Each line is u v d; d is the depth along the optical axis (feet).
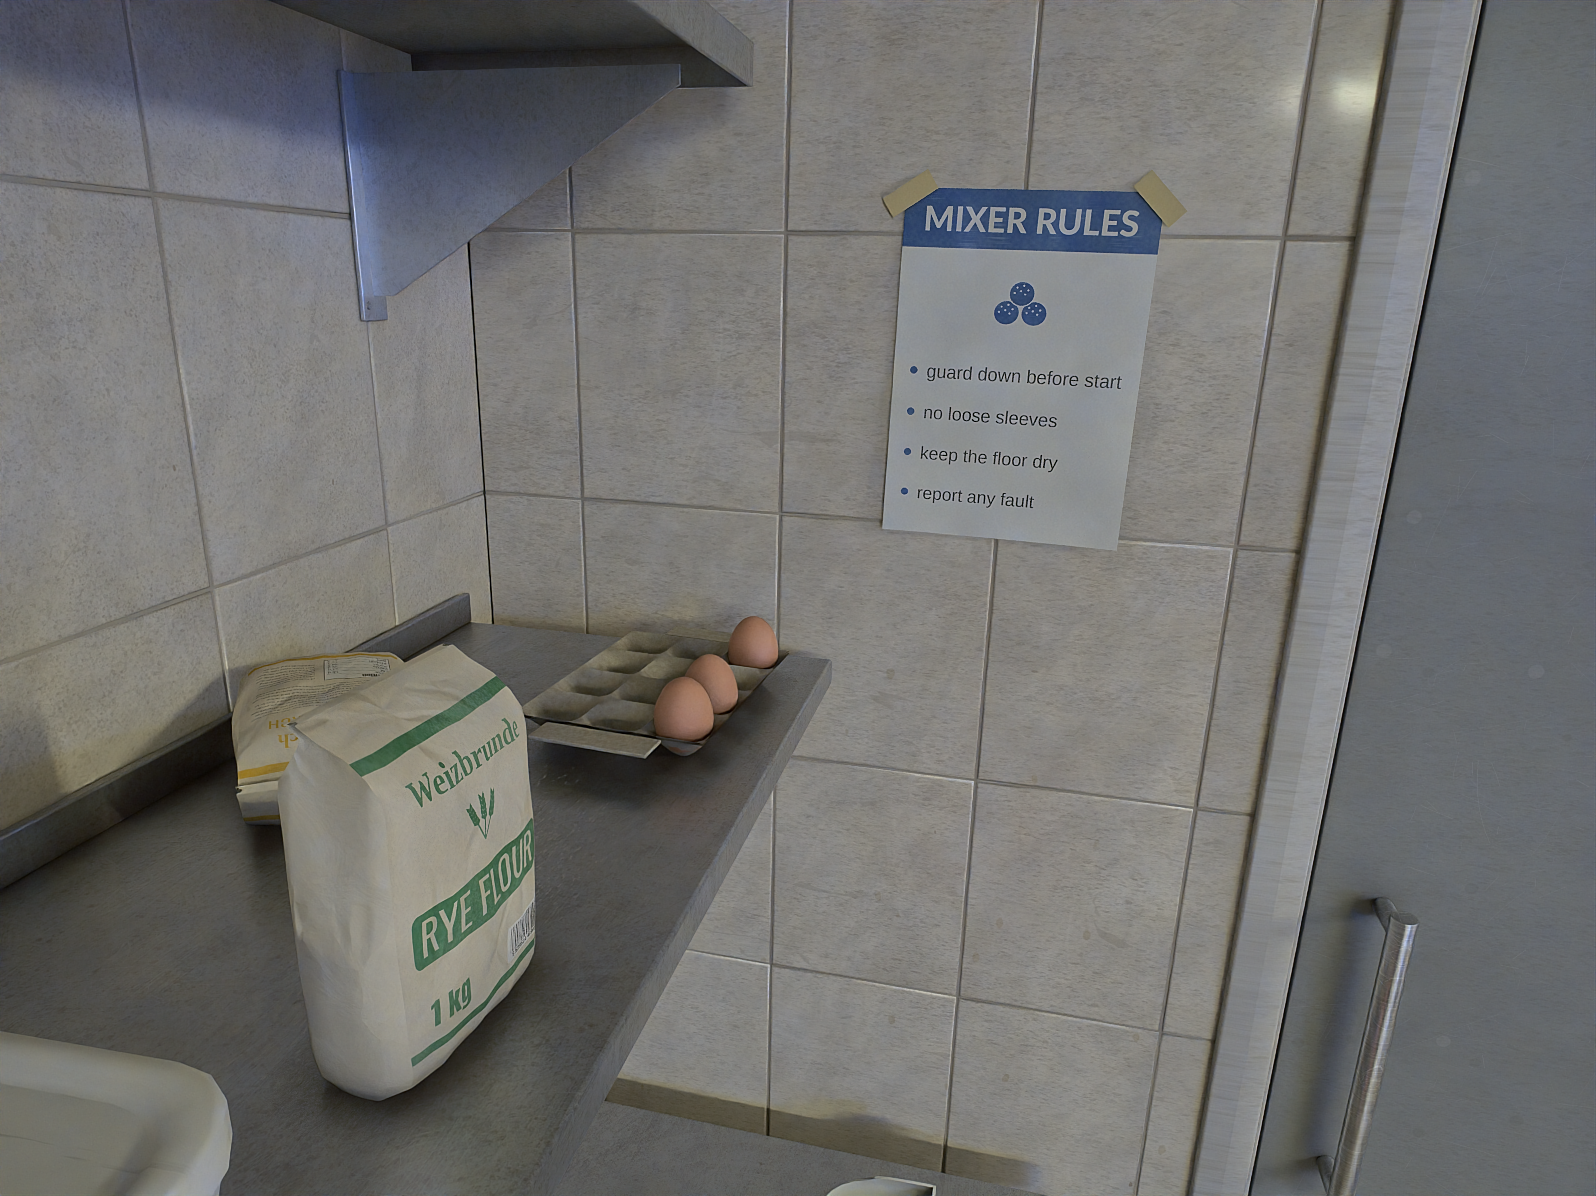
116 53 1.943
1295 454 2.786
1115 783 3.170
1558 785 2.869
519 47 2.693
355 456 2.739
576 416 3.256
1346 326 2.632
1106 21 2.607
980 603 3.113
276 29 2.330
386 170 2.621
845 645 3.256
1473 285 2.583
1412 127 2.478
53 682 1.930
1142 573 2.973
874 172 2.840
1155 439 2.861
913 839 3.393
